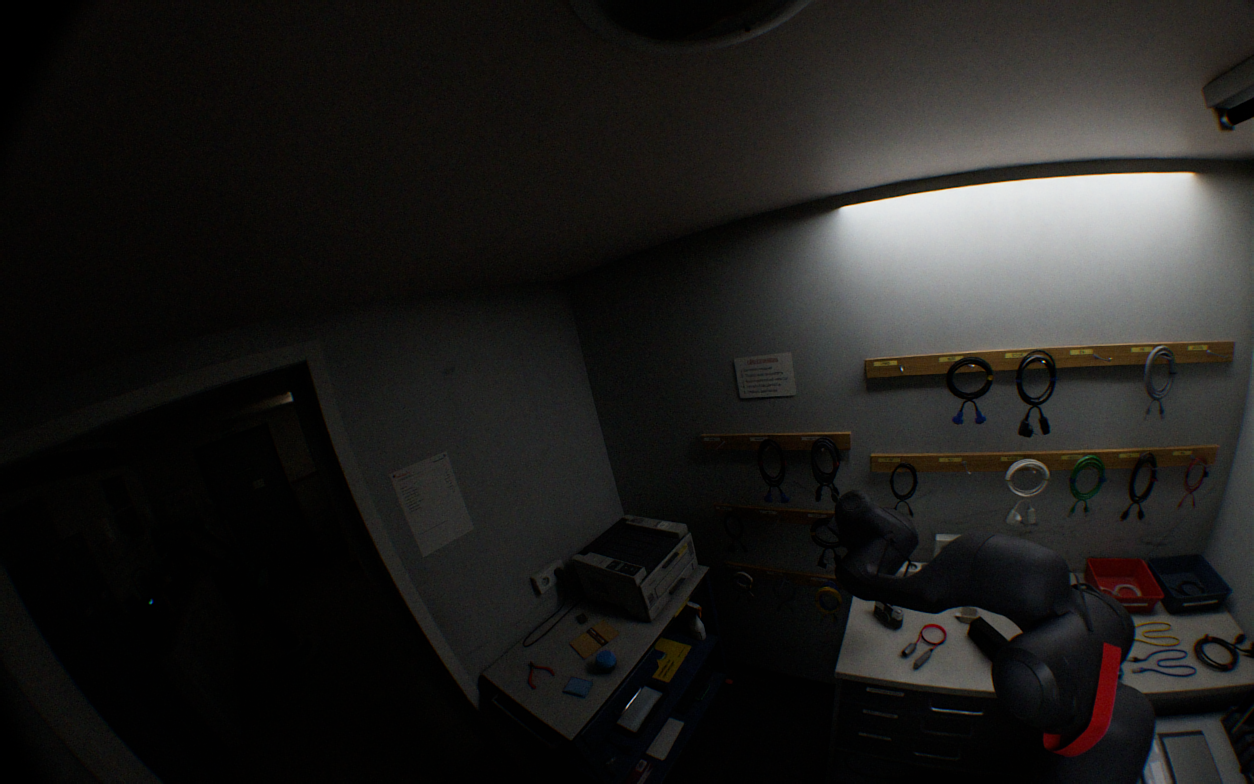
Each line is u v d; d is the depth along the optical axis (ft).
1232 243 1.121
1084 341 2.292
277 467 11.568
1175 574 1.932
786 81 1.233
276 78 0.493
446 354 3.757
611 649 3.923
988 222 2.491
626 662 3.699
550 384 5.032
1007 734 2.125
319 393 2.605
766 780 3.969
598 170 1.901
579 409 5.482
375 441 3.081
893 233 2.993
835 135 1.807
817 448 3.825
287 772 3.657
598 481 5.763
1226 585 1.310
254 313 1.926
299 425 12.199
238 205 0.857
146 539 5.883
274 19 0.340
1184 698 1.095
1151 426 2.037
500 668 3.765
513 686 3.486
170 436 5.334
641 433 5.435
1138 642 1.685
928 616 3.125
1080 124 1.254
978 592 1.231
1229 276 1.224
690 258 4.175
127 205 0.448
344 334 2.814
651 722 4.087
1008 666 0.889
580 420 5.493
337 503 3.040
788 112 1.515
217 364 1.854
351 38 0.517
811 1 0.751
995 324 2.742
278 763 3.776
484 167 1.497
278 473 11.587
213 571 7.518
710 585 5.201
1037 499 2.890
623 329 5.008
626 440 5.639
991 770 2.281
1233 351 1.321
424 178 1.387
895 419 3.545
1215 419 1.577
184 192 0.605
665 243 4.271
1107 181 1.734
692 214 3.242
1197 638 1.303
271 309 2.034
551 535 4.926
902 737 2.770
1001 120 1.432
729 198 2.913
